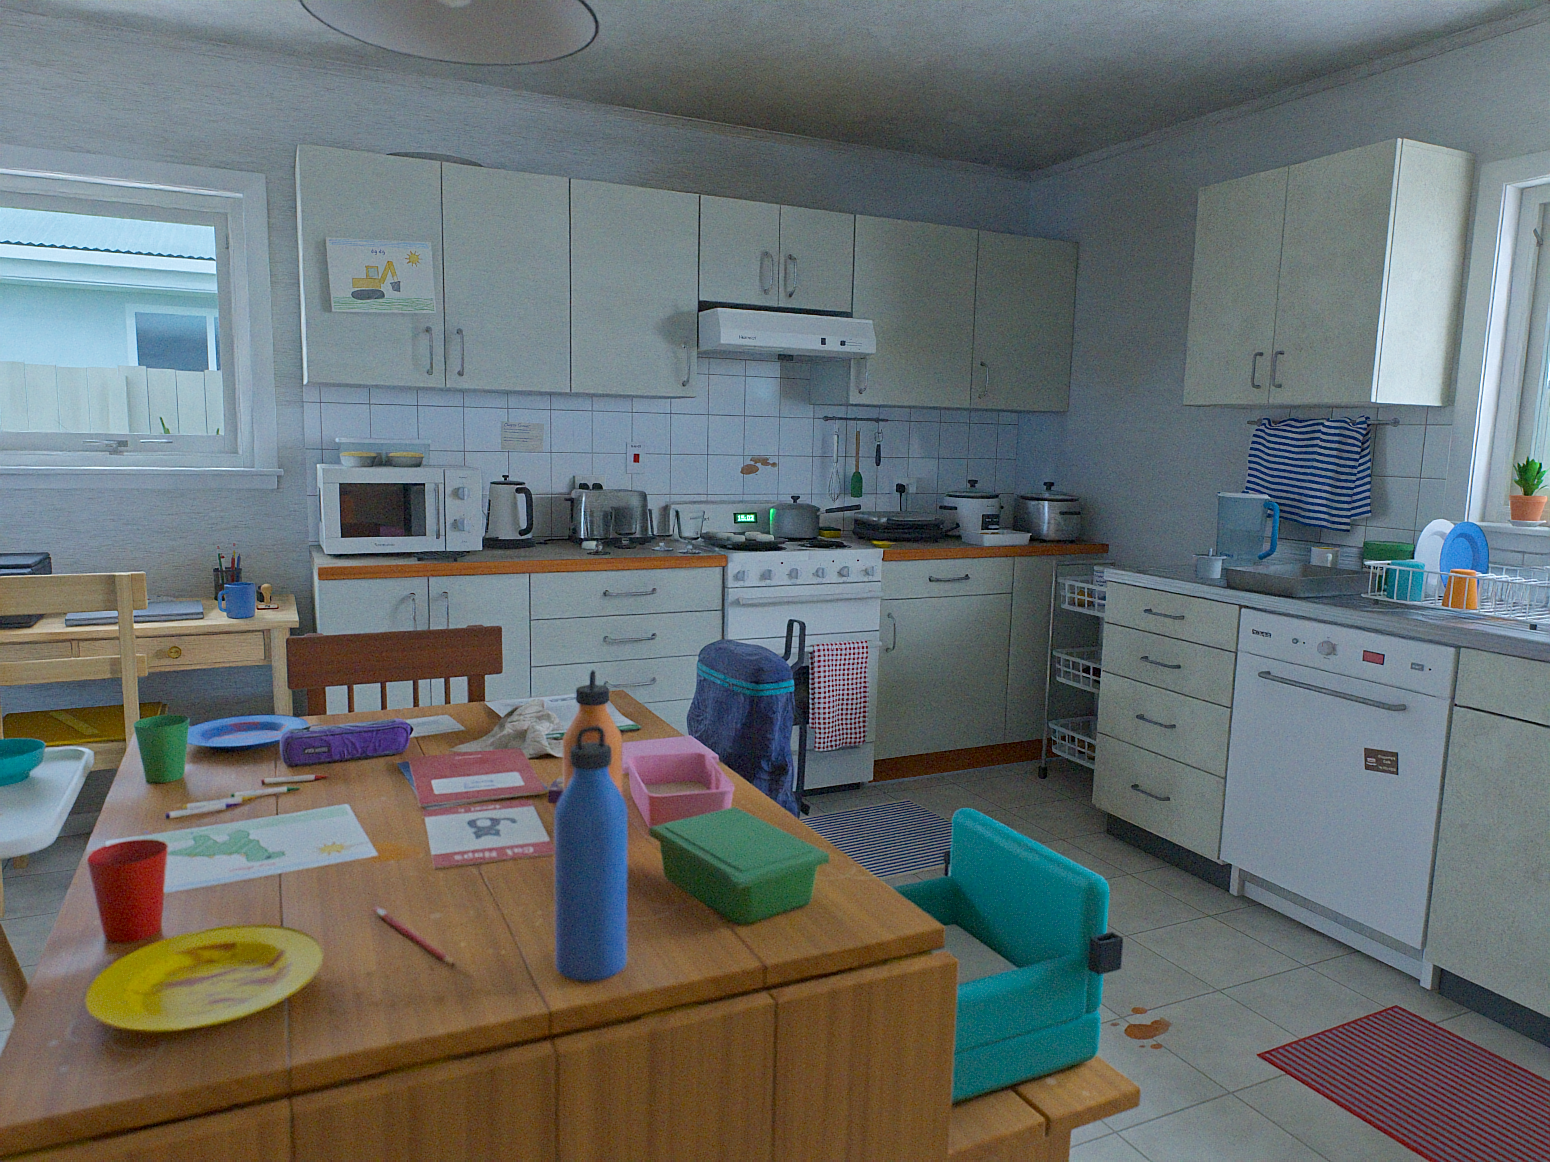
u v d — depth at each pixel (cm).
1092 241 424.0
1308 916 287.3
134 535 330.9
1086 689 388.0
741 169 399.4
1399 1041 233.7
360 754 173.9
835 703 367.3
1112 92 346.8
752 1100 108.3
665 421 399.4
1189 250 380.2
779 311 392.9
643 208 352.1
